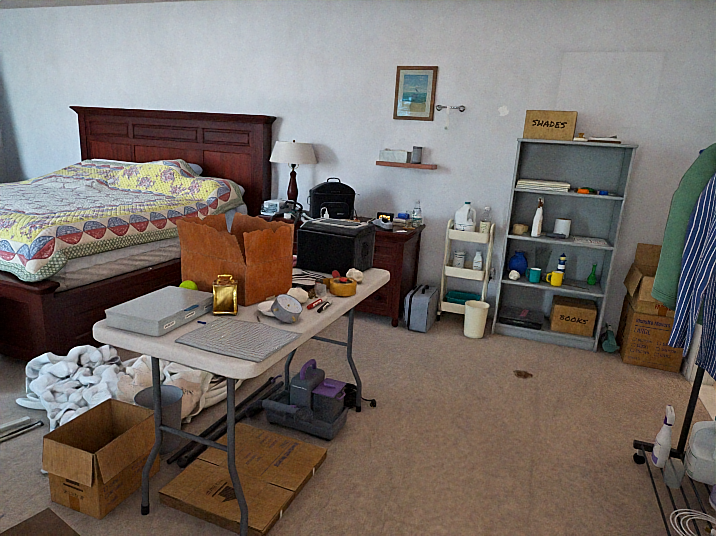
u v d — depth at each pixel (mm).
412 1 3737
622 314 3608
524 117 3640
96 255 2935
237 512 1759
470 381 2943
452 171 3910
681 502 2019
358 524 1800
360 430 2381
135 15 4626
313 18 4035
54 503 1811
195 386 2430
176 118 4506
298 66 4170
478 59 3664
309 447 2150
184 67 4563
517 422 2534
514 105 3646
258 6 4179
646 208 3491
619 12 3294
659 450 2051
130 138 4762
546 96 3558
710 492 1933
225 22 4318
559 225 3536
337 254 2239
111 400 2021
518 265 3697
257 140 4270
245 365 1348
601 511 1941
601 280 3615
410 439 2333
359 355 3203
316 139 4258
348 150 4177
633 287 3281
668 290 1725
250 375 1358
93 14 4791
